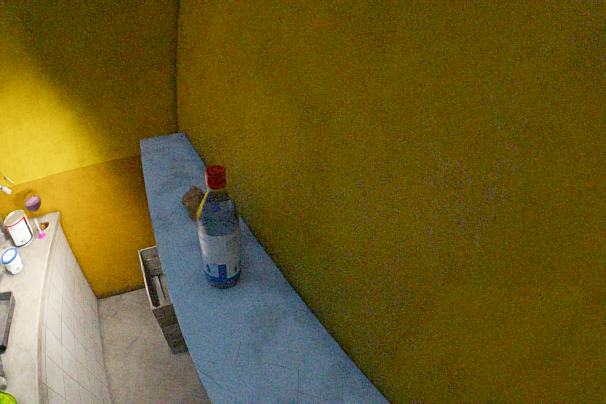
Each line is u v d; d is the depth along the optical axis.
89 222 1.401
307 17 0.323
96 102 1.117
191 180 0.869
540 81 0.124
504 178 0.171
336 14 0.278
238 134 0.625
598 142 0.095
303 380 0.367
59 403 0.539
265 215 0.582
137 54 1.119
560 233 0.133
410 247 0.271
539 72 0.122
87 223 1.395
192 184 0.847
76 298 1.225
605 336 0.088
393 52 0.231
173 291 0.484
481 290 0.202
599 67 0.077
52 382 0.574
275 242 0.567
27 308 0.665
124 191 1.464
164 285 1.631
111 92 1.142
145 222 1.649
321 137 0.363
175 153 1.050
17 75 0.738
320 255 0.428
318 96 0.348
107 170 1.337
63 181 1.187
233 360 0.384
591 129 0.098
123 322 1.577
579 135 0.108
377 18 0.232
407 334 0.292
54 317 0.842
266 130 0.498
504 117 0.159
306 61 0.351
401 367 0.307
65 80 0.946
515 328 0.170
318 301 0.464
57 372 0.651
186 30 0.976
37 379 0.463
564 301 0.129
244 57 0.519
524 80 0.135
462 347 0.222
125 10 0.945
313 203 0.414
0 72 0.652
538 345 0.147
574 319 0.118
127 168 1.410
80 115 1.092
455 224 0.219
